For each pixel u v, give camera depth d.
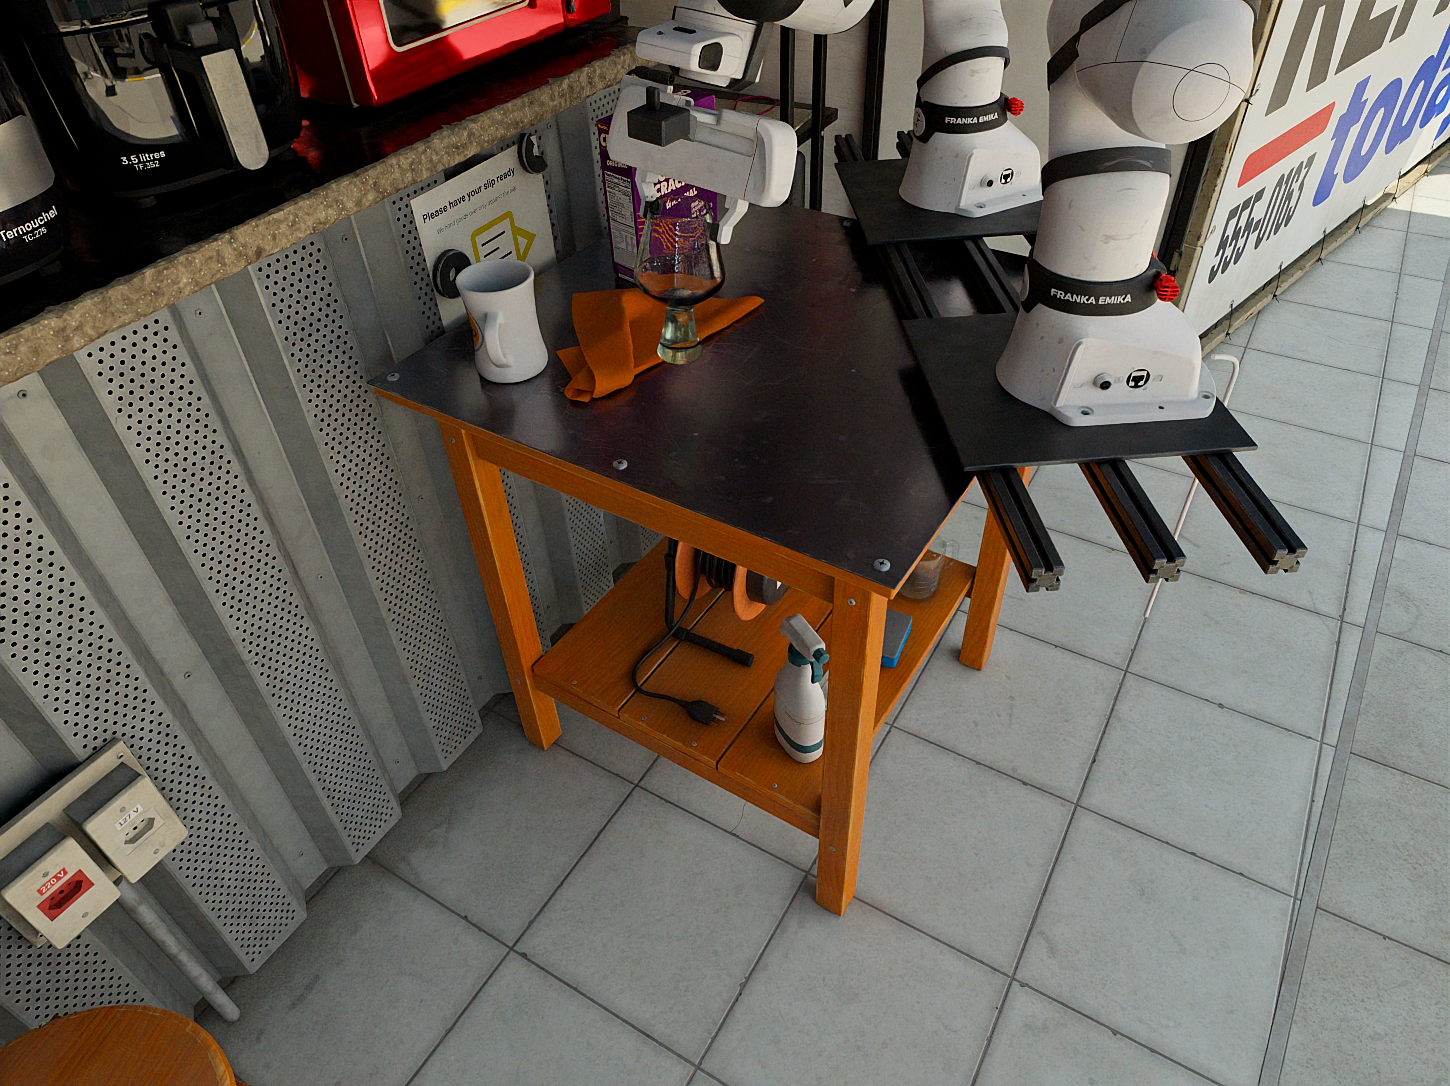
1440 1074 1.236
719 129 0.906
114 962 1.152
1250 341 2.578
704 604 1.614
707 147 0.918
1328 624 1.816
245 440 1.119
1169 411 0.984
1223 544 1.991
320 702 1.311
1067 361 0.965
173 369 1.017
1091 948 1.374
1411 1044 1.264
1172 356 0.964
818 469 1.007
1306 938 1.373
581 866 1.498
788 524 0.943
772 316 1.253
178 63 0.916
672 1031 1.309
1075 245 0.909
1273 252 2.549
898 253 1.320
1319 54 2.108
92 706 1.020
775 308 1.268
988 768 1.605
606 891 1.465
